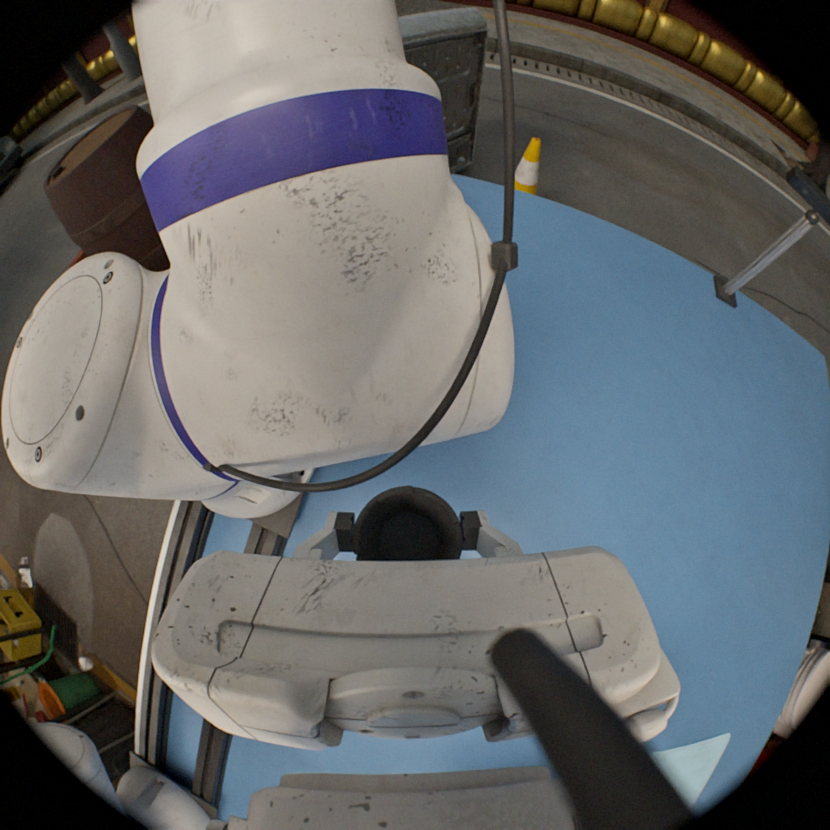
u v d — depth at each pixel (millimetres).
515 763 309
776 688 276
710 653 329
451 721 80
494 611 109
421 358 143
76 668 967
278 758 315
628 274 502
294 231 99
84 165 594
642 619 95
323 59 68
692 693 312
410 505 203
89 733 603
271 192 89
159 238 1011
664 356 461
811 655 401
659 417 436
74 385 115
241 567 124
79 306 128
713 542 380
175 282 131
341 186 95
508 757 313
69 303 130
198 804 235
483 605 112
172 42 53
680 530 390
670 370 454
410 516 213
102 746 587
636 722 66
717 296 488
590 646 91
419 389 150
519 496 416
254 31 58
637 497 408
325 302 119
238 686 68
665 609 361
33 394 116
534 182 1357
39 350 123
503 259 127
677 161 1804
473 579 125
